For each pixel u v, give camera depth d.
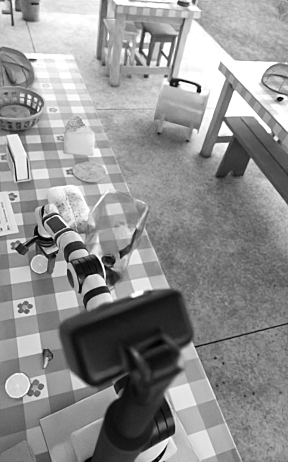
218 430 0.940
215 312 2.068
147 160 2.917
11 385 0.901
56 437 0.852
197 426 0.938
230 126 2.636
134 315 0.280
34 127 1.684
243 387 1.804
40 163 1.522
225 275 2.261
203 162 3.030
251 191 2.877
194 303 2.085
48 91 1.918
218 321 2.032
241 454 1.601
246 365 1.885
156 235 2.388
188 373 1.028
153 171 2.835
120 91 3.598
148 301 0.289
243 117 2.743
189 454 0.875
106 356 0.265
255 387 1.814
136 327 0.278
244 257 2.390
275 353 1.959
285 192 2.201
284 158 2.456
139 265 1.253
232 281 2.239
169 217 2.522
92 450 0.686
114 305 0.304
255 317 2.092
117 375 0.269
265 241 2.525
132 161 2.875
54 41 4.110
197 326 1.989
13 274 1.145
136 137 3.108
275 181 2.260
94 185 1.488
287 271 2.372
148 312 0.284
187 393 0.990
